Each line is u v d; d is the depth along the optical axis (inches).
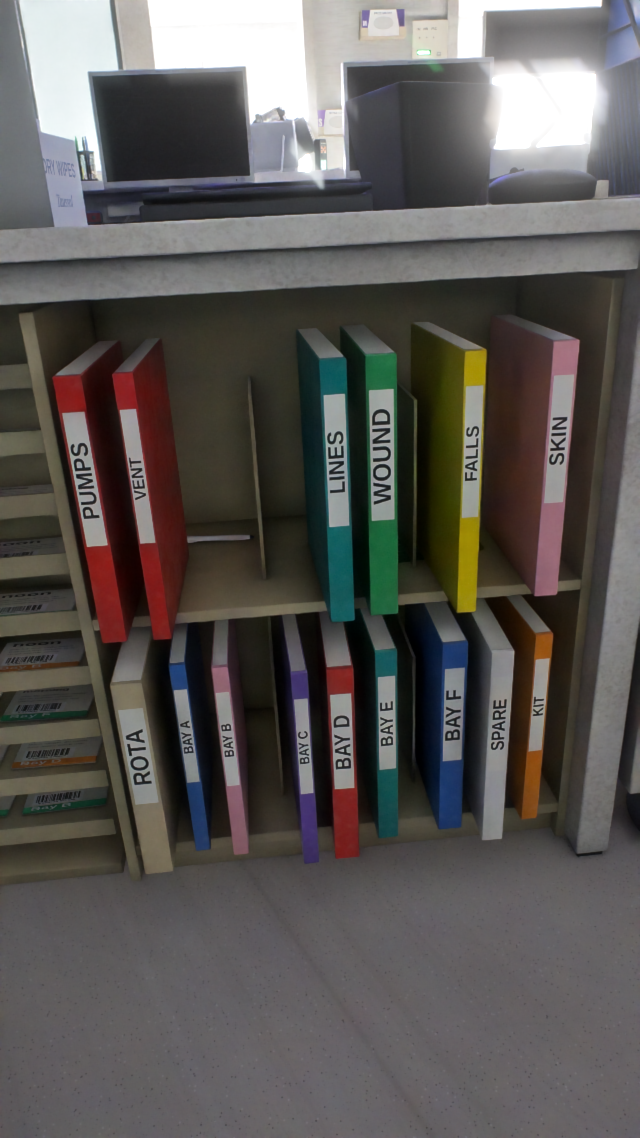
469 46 294.81
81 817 47.33
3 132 32.83
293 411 48.05
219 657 39.47
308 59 164.94
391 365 32.68
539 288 42.79
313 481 39.18
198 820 43.23
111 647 42.64
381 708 40.67
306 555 44.73
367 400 33.21
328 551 35.54
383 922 42.34
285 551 45.42
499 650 38.86
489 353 43.58
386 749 41.81
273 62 290.96
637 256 32.69
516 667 43.48
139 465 32.81
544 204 30.42
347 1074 34.91
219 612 39.02
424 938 41.28
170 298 44.68
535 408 36.44
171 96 95.14
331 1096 34.07
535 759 43.47
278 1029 37.01
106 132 95.91
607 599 38.60
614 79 48.67
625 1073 34.39
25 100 32.62
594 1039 35.85
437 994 38.29
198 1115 33.60
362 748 48.04
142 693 37.95
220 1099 34.17
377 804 43.38
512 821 47.69
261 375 46.96
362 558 39.09
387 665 39.62
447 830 47.49
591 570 40.06
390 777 42.63
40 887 45.73
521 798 44.76
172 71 94.12
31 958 41.28
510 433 40.66
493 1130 32.51
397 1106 33.56
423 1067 35.04
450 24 168.76
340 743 39.85
